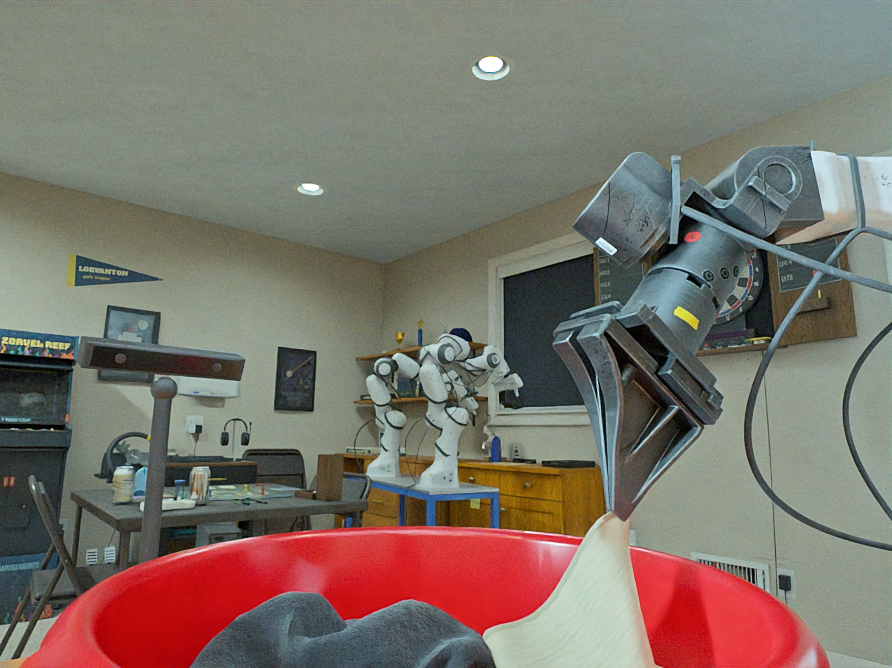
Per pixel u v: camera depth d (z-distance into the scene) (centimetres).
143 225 381.1
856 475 220.9
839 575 220.7
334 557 48.2
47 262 342.3
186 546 370.8
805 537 231.7
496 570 49.3
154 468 58.9
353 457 427.2
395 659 32.2
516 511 303.8
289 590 45.2
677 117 265.7
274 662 32.9
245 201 373.5
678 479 277.1
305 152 306.4
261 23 208.2
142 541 57.7
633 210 39.0
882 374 218.6
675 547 273.7
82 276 353.5
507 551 49.5
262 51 224.0
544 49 220.4
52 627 24.9
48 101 258.9
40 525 284.1
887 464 213.6
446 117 270.2
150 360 59.4
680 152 298.4
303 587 46.0
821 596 224.4
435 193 356.9
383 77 240.0
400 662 32.3
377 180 339.6
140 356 58.6
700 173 288.3
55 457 292.1
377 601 48.5
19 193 337.1
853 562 217.8
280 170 328.1
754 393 38.1
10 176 335.1
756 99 249.4
